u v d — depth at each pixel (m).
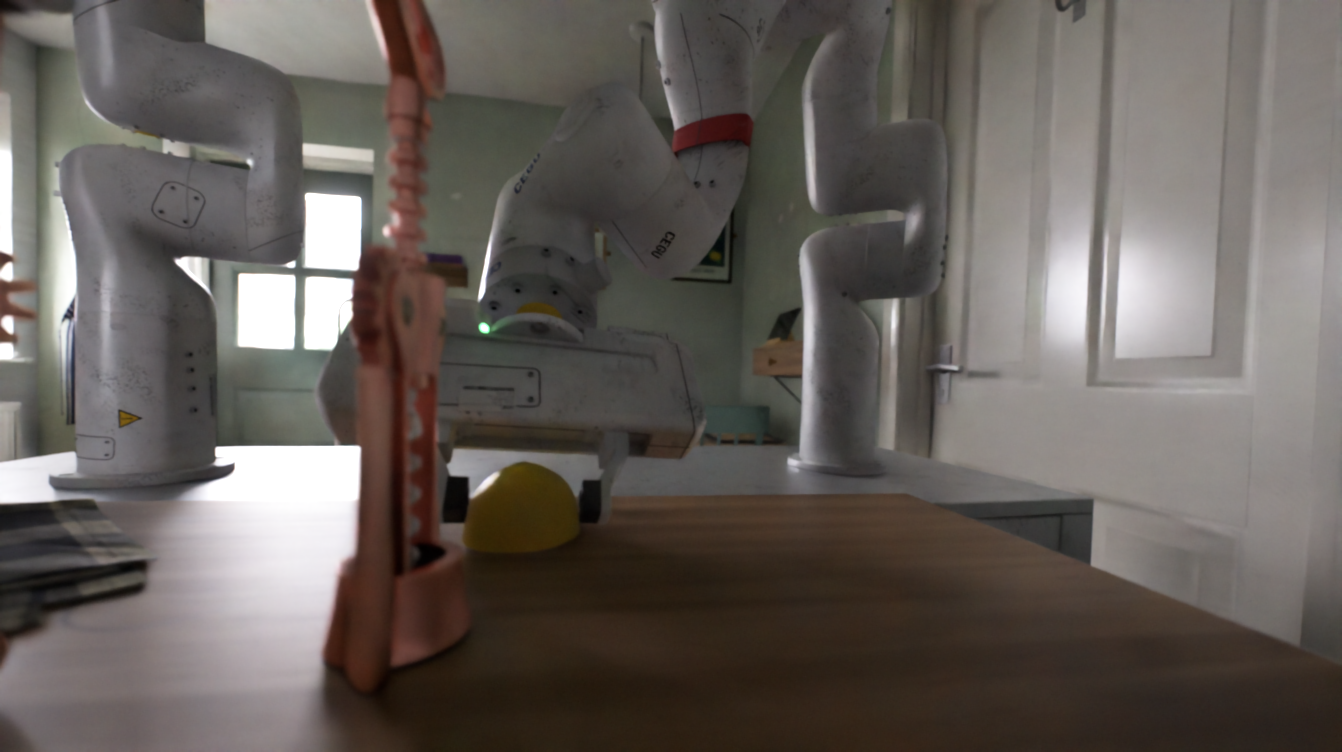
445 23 2.034
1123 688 0.137
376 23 0.129
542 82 2.428
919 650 0.153
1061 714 0.125
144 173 0.457
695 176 0.425
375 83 2.478
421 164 0.146
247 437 2.631
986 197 1.155
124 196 0.449
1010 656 0.151
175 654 0.140
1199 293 0.737
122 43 0.435
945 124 1.297
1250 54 0.691
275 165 0.503
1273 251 0.654
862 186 0.578
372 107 2.480
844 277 0.624
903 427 1.325
